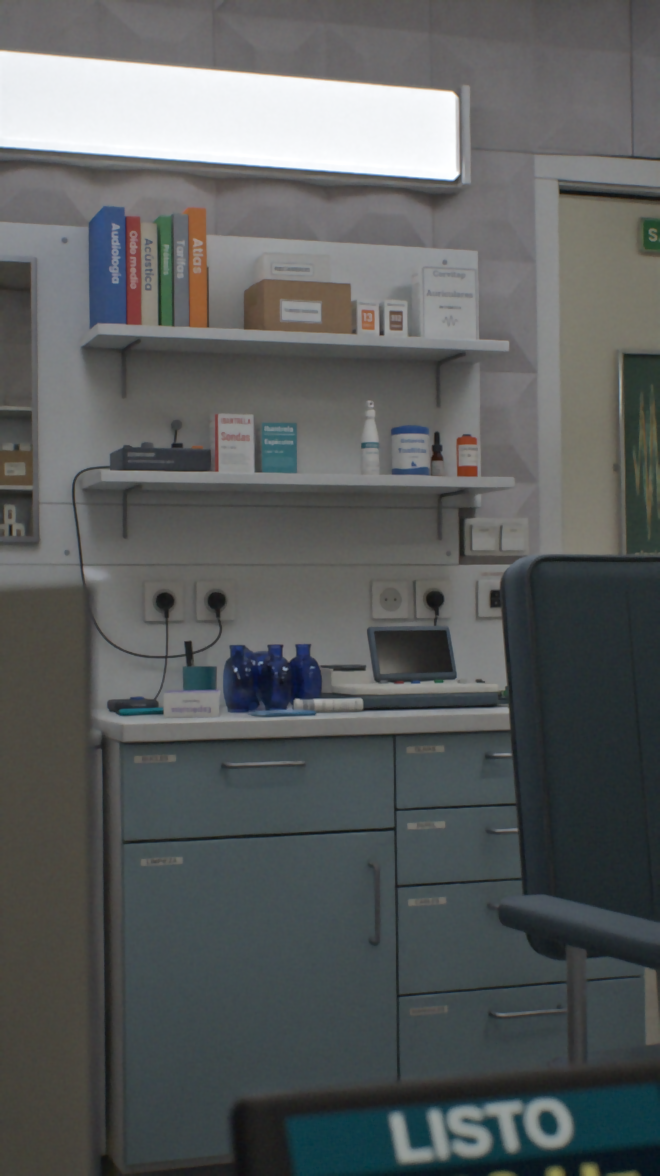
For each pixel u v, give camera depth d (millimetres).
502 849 3398
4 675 453
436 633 3755
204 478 3593
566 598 2240
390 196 3968
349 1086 565
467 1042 3367
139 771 3179
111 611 3730
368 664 3908
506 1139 564
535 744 2212
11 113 3640
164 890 3188
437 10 4046
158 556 3765
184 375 3791
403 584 3929
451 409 3984
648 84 4203
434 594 3922
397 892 3330
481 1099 571
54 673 448
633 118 4204
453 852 3366
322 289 3727
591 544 5532
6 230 3678
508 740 3407
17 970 450
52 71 3669
